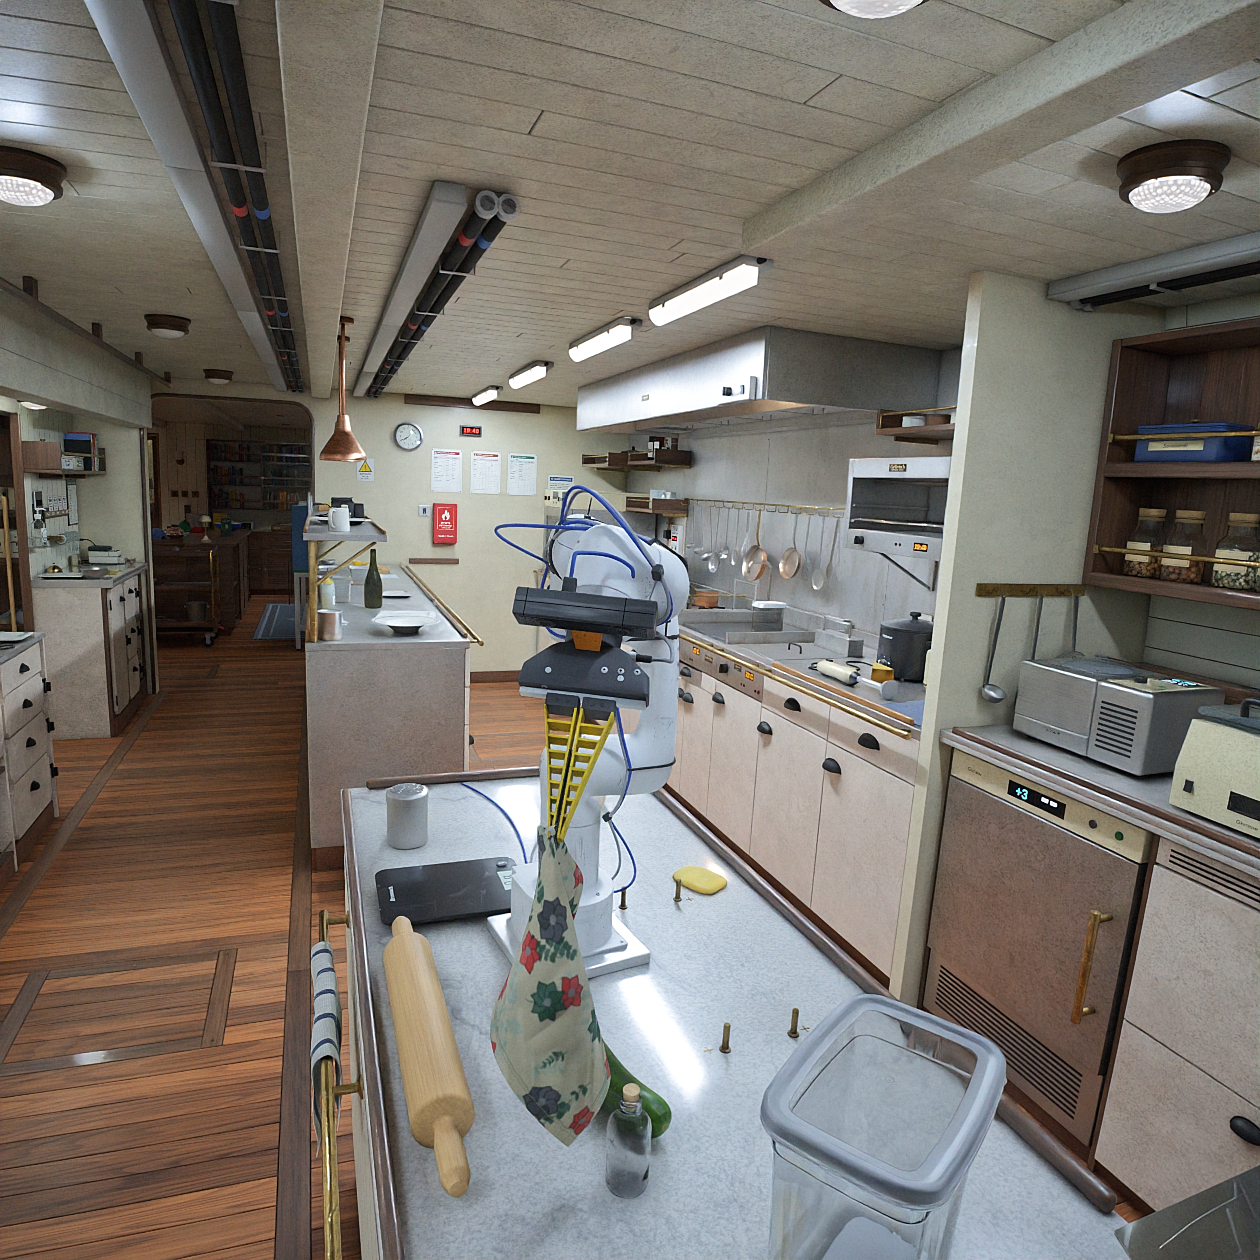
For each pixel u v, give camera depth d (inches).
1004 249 74.39
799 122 51.43
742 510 186.62
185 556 274.11
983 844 85.82
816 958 43.67
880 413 122.16
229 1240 62.94
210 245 79.12
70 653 176.60
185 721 197.46
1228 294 83.20
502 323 122.52
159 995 93.20
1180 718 75.23
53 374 129.57
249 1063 83.23
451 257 81.38
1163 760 75.44
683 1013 38.48
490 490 242.24
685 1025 37.60
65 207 73.26
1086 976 71.34
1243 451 81.15
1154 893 67.39
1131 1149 69.04
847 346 119.59
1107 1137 71.34
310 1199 67.75
